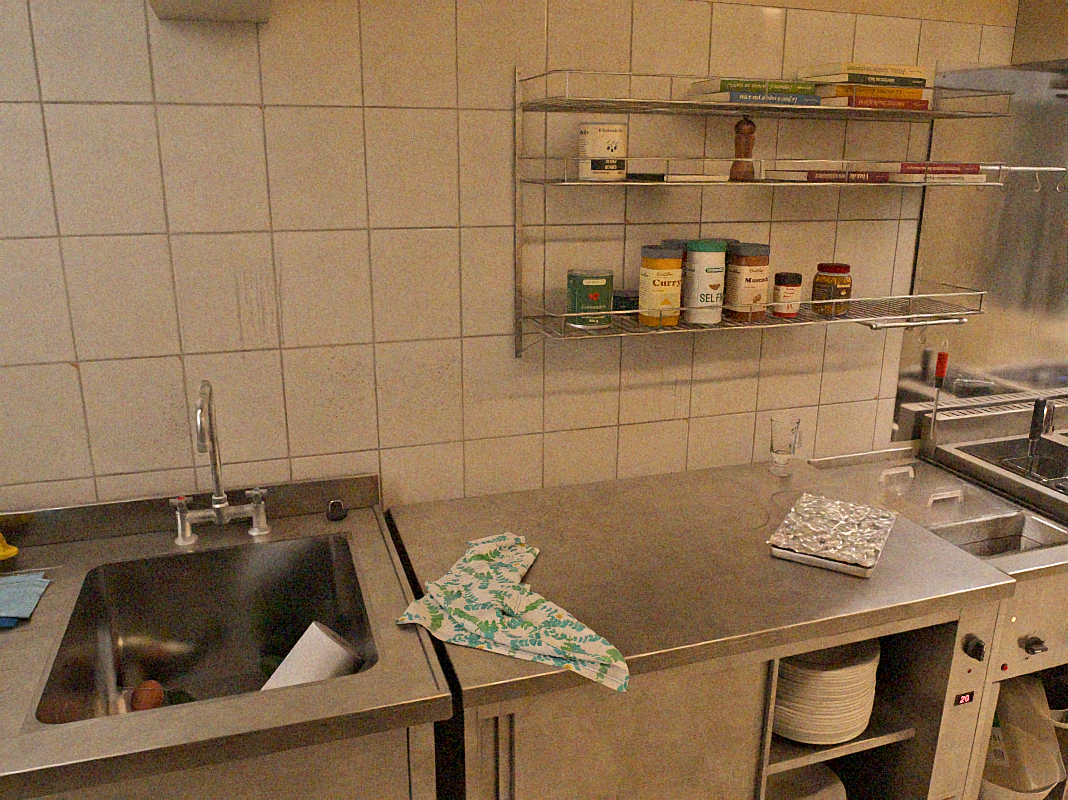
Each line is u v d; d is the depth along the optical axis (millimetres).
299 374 1842
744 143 1831
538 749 1394
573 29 1832
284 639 1818
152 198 1658
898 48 2098
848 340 2287
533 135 1866
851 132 2119
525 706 1352
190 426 1797
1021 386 2536
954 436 2397
